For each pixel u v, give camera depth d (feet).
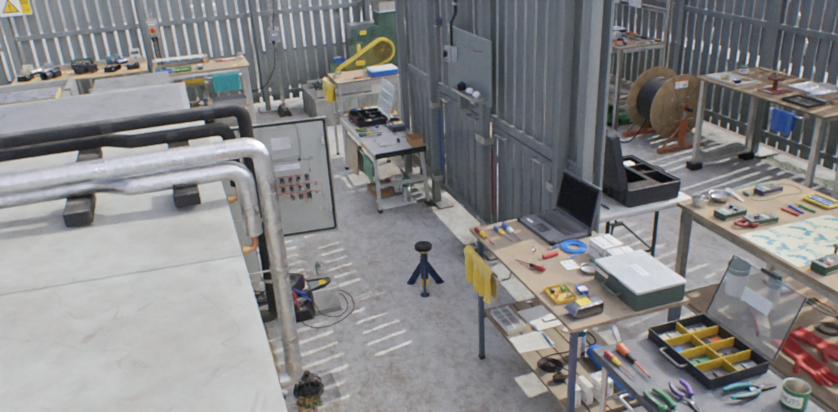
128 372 6.195
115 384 6.045
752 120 20.343
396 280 15.514
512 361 12.691
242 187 9.577
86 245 8.501
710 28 22.147
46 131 10.378
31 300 7.350
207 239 8.583
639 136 23.135
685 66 23.539
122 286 7.579
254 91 27.892
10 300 7.358
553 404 11.609
